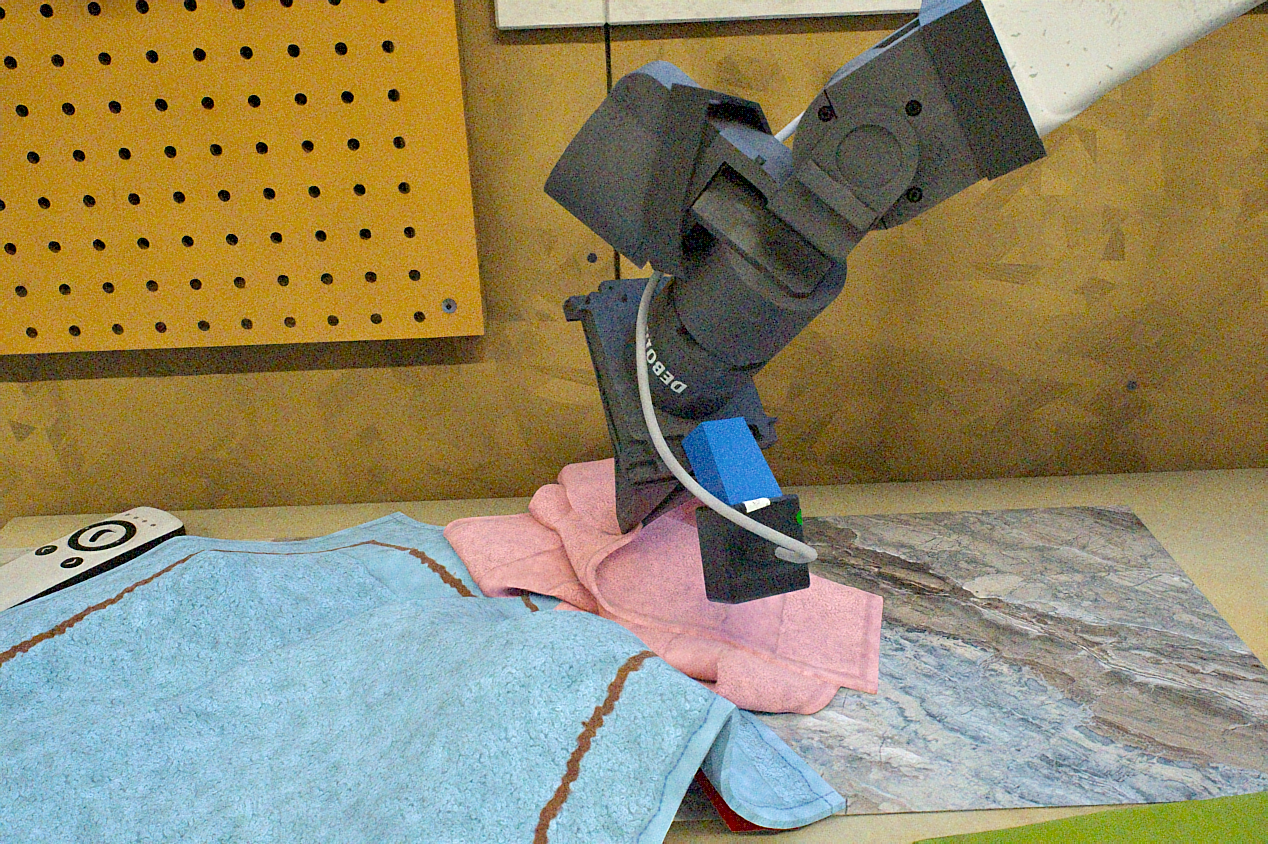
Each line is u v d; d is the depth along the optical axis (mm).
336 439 751
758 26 653
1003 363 734
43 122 646
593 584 580
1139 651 585
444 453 755
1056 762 513
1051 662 579
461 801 428
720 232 460
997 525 705
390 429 748
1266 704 543
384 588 637
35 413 741
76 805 483
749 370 511
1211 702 546
